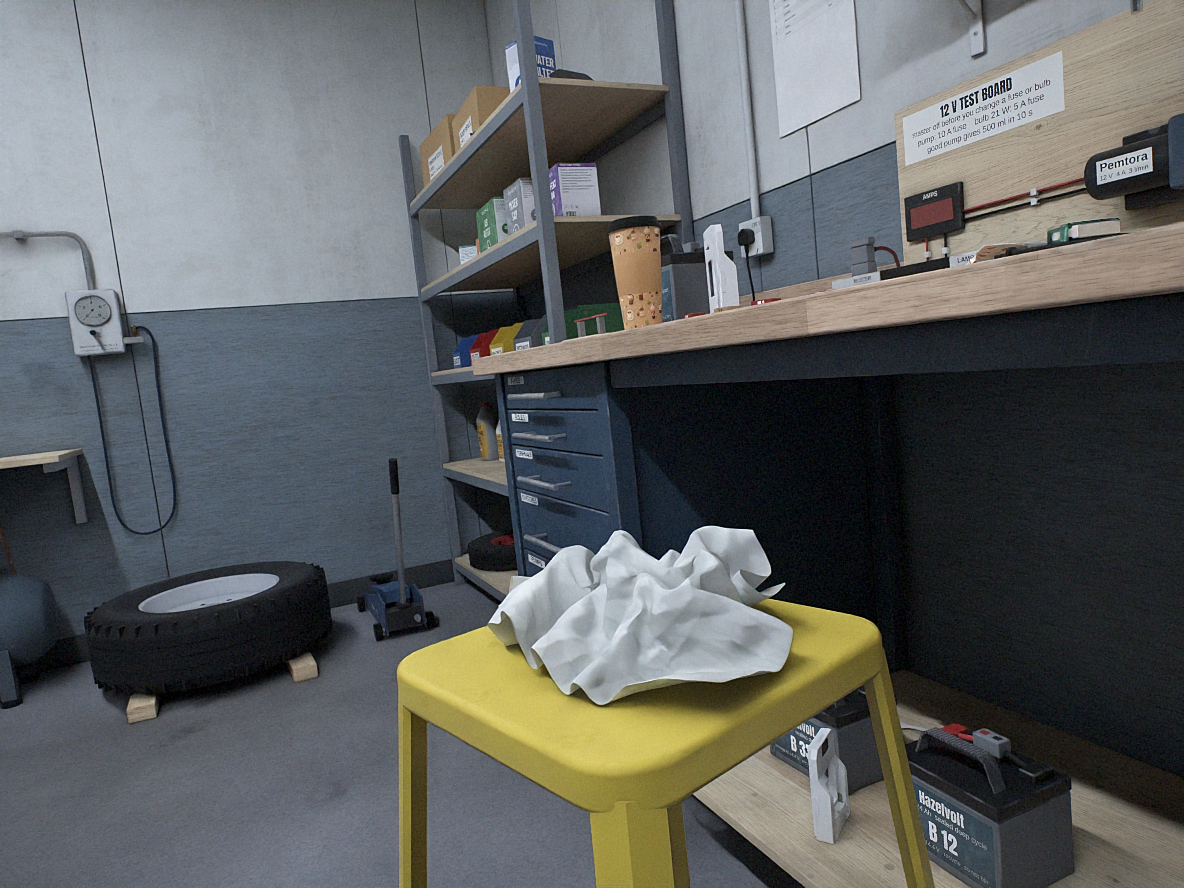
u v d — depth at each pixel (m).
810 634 0.546
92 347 2.692
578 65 2.615
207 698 2.305
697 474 1.405
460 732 0.498
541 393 1.438
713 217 2.051
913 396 1.538
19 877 1.489
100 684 2.318
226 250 2.922
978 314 0.593
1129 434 1.179
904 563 1.620
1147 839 0.995
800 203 1.750
